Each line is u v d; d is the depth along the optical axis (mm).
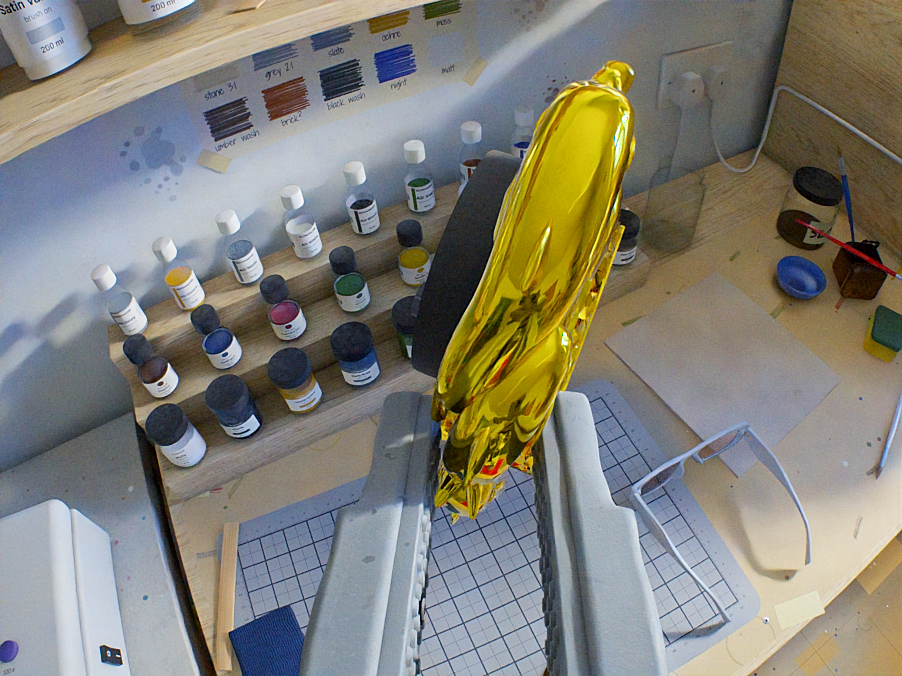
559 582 80
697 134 841
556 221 81
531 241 82
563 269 82
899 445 530
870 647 1075
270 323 602
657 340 653
